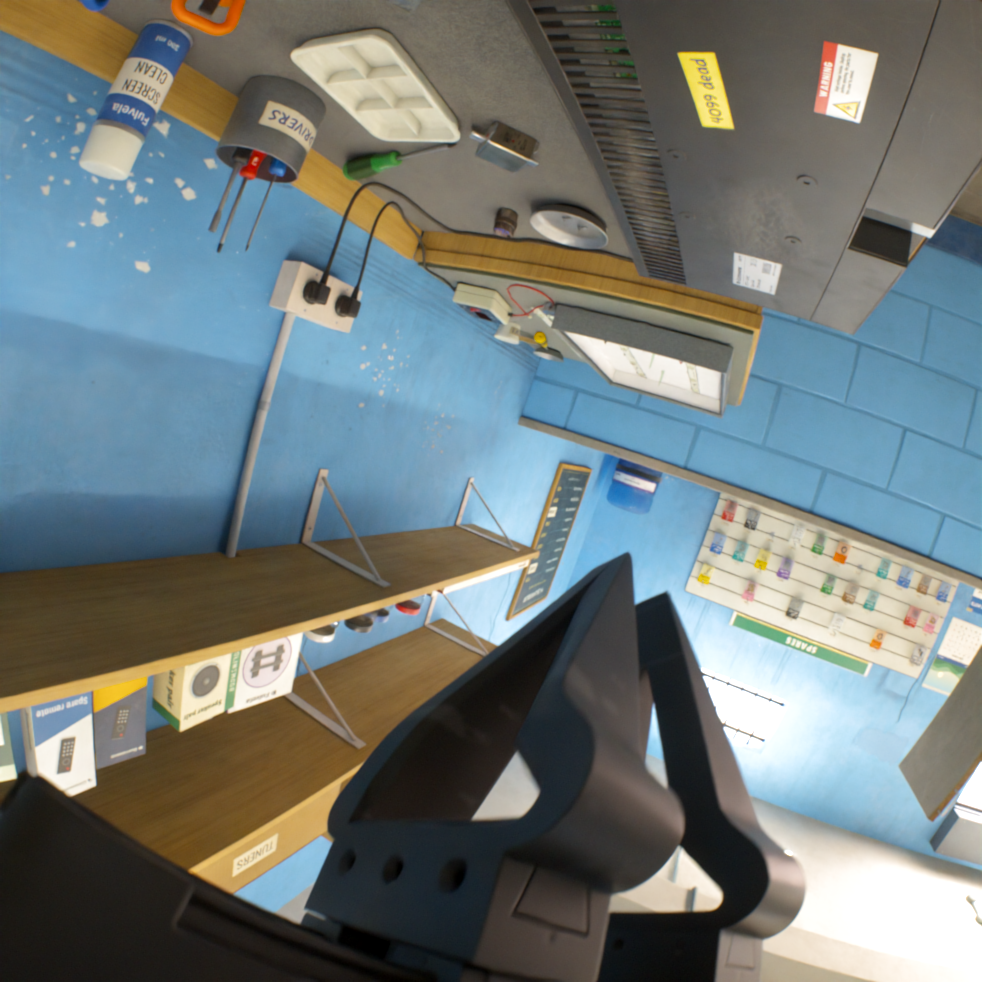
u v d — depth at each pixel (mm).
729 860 66
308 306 732
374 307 920
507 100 415
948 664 2284
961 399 1126
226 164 505
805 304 502
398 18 317
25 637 388
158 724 752
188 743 748
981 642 2195
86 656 411
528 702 92
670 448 1501
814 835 2397
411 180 673
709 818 75
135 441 595
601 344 1132
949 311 1129
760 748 2846
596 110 308
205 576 685
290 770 789
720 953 56
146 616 526
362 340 926
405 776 77
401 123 501
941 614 2312
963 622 2257
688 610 2986
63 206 399
